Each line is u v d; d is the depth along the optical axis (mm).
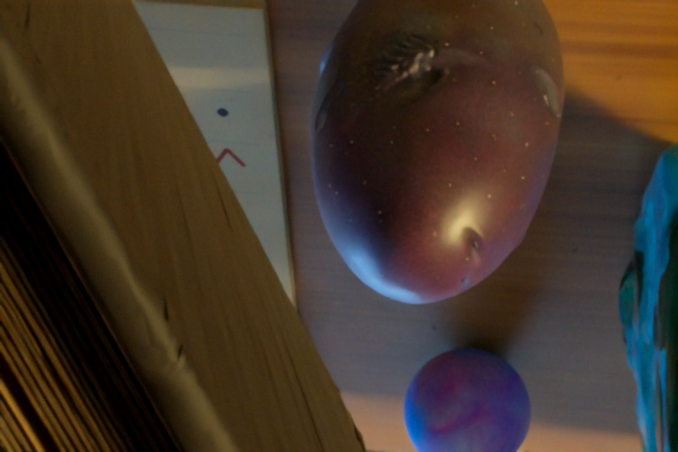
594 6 390
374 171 326
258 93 422
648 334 385
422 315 480
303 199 453
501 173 329
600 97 410
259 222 457
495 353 487
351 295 479
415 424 470
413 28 336
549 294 465
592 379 488
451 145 324
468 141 326
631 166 425
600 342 476
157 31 413
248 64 416
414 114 327
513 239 339
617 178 429
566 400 497
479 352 475
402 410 514
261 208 453
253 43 410
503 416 463
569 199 437
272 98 423
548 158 345
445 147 324
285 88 425
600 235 445
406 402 475
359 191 328
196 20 408
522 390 472
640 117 413
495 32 337
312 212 456
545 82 344
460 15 338
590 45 399
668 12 388
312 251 468
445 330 483
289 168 446
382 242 325
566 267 456
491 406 462
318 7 404
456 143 325
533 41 345
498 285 466
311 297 482
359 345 495
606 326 471
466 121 327
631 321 435
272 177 443
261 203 451
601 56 401
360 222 328
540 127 339
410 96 330
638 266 399
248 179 445
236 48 412
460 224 323
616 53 399
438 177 322
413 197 321
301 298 483
